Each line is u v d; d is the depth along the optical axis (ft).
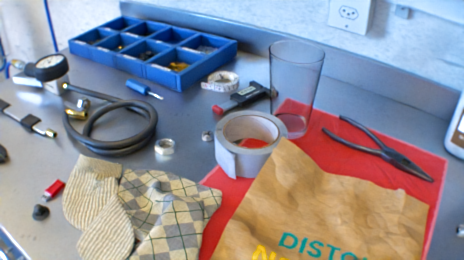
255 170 1.745
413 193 1.679
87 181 1.683
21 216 1.555
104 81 2.539
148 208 1.594
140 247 1.311
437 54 2.047
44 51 4.976
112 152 1.876
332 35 2.441
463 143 1.810
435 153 1.923
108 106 2.162
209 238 1.500
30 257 1.379
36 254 1.395
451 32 1.910
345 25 2.192
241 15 2.783
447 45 1.971
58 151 1.934
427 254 1.393
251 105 2.279
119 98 2.266
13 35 5.404
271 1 2.565
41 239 1.460
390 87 2.327
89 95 2.300
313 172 1.724
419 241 1.435
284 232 1.518
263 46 2.762
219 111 2.163
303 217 1.572
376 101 2.343
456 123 1.809
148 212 1.581
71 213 1.565
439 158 1.881
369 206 1.603
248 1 2.674
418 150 1.938
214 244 1.477
